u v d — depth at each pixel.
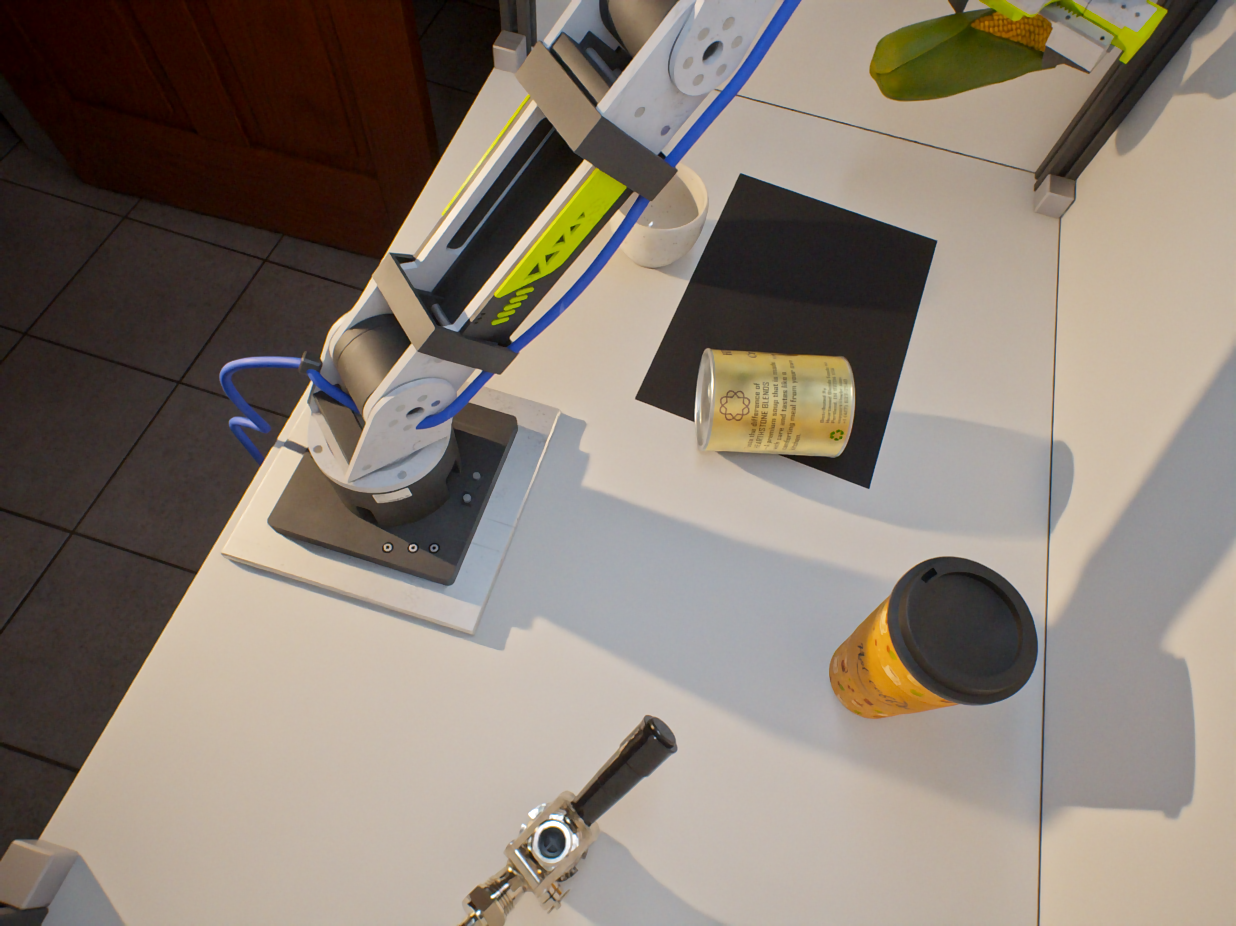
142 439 1.366
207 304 1.505
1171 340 0.542
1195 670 0.429
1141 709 0.463
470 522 0.567
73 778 1.118
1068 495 0.616
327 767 0.508
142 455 1.352
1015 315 0.731
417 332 0.429
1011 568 0.611
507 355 0.464
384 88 1.189
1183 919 0.390
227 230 1.592
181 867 0.477
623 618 0.569
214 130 1.367
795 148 0.812
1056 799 0.518
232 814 0.492
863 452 0.649
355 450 0.476
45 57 1.330
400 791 0.505
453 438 0.547
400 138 1.270
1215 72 0.591
